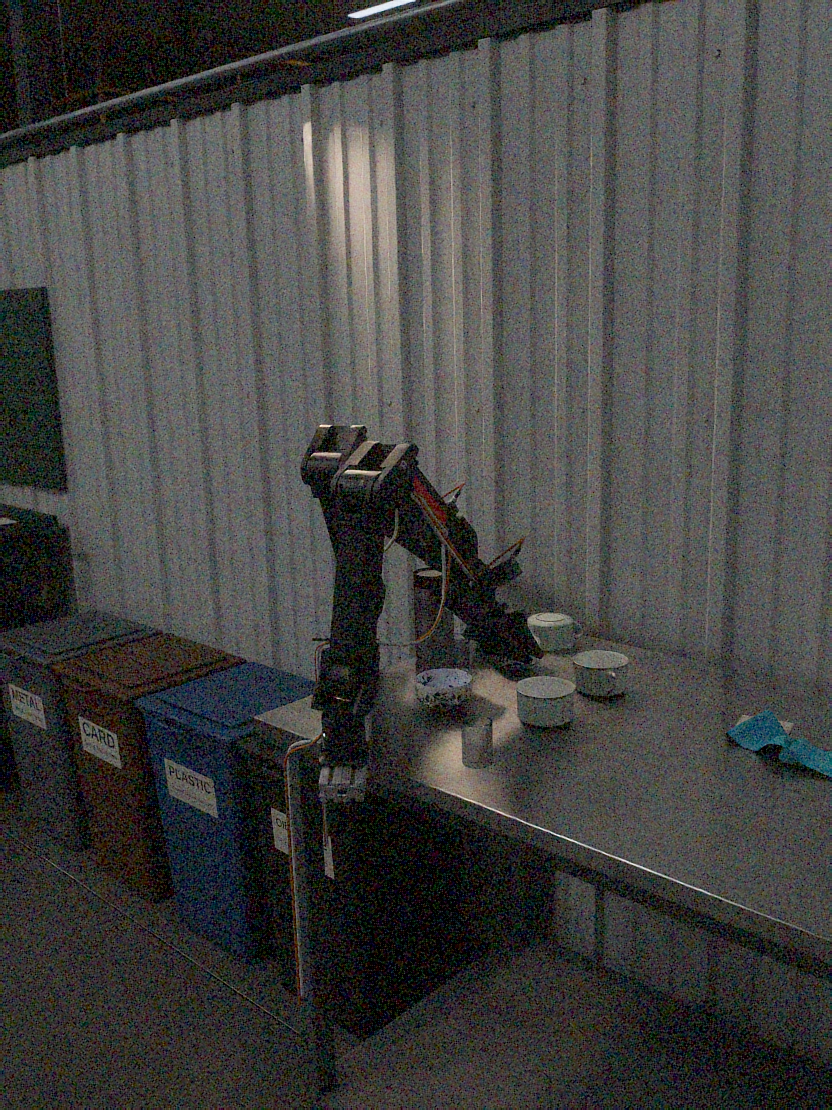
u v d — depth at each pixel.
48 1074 2.143
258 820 2.301
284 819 2.223
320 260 2.410
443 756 1.514
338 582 1.425
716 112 1.713
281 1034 2.249
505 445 2.151
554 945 2.244
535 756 1.505
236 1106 2.044
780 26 1.617
